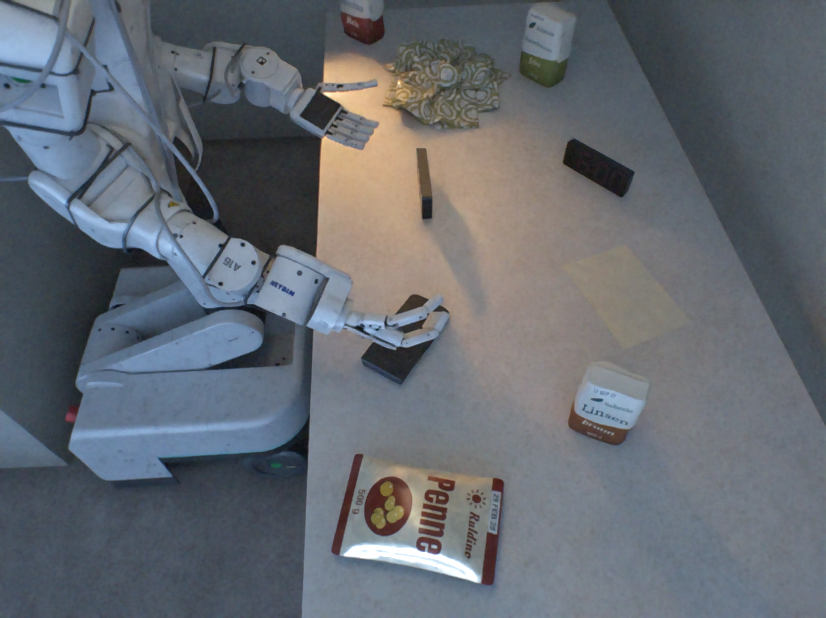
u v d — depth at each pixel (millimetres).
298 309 847
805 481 932
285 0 2154
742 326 1105
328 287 859
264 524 1637
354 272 1195
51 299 1694
